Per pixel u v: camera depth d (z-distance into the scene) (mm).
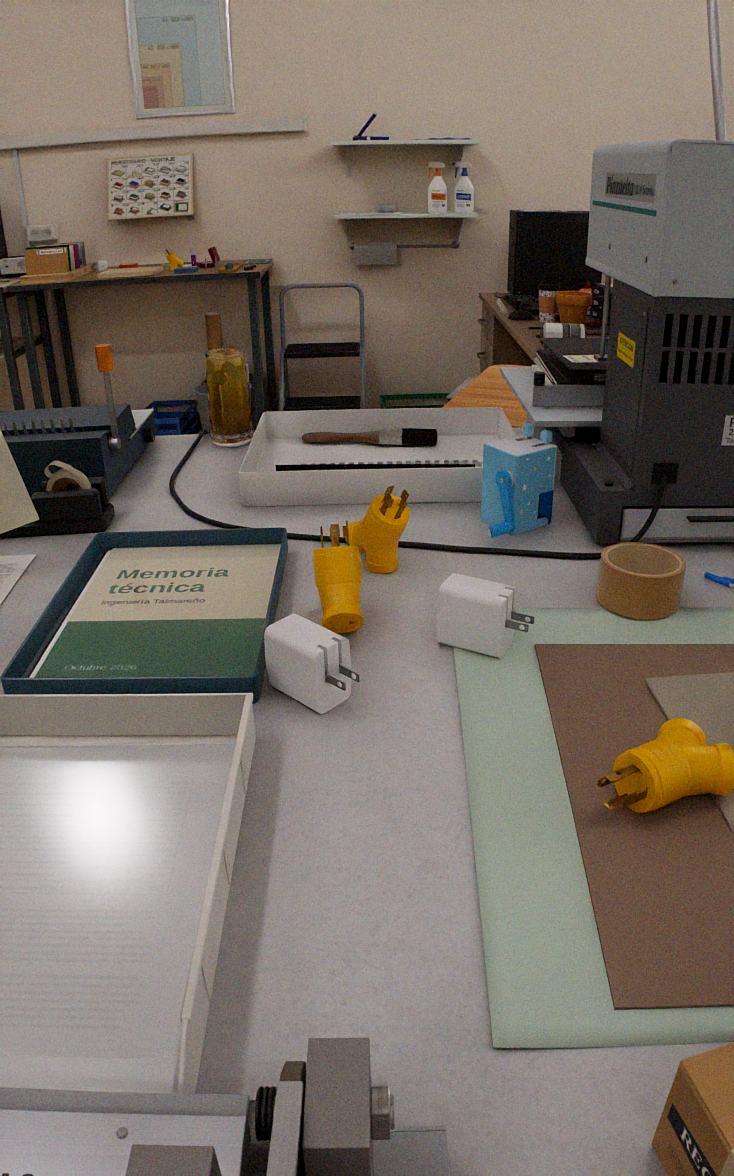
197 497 1170
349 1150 290
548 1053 429
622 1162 374
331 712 715
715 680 729
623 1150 379
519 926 506
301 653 693
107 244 4124
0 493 973
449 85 3791
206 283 4232
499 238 4139
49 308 4271
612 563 849
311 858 565
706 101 3812
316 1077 316
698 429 925
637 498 965
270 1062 428
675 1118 353
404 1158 354
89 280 3654
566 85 3788
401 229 4117
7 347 3806
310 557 988
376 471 1110
